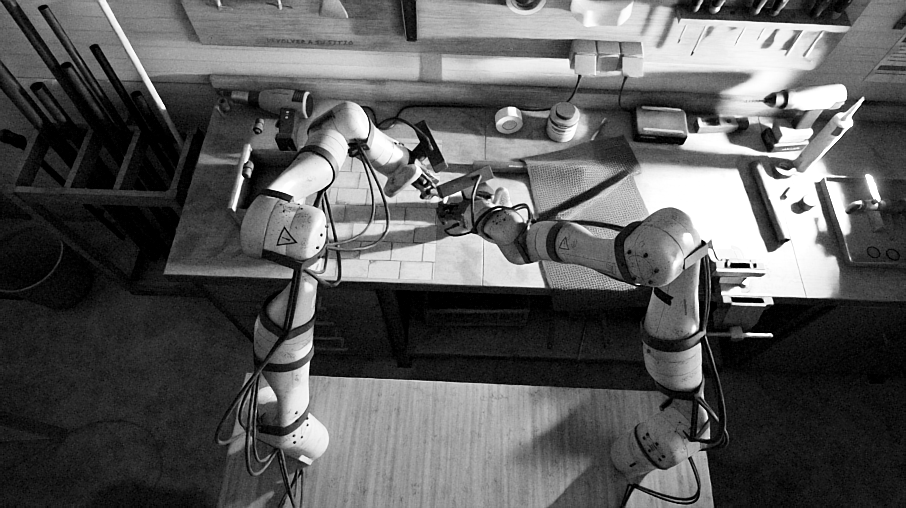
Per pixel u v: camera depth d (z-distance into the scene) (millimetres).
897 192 1666
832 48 1545
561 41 1554
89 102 1690
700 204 1633
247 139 1702
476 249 1548
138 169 1826
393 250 1540
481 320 2219
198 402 2224
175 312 2394
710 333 1396
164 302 2413
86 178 1800
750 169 1696
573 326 2230
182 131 1835
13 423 1885
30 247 2329
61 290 2265
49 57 1568
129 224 2239
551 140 1727
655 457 1046
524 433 1311
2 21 1571
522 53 1596
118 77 1755
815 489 2130
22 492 2059
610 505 1244
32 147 1794
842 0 1372
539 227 977
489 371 2310
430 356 2205
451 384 1359
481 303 2265
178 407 2214
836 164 1712
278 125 1679
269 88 1745
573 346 2192
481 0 1443
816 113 1599
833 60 1612
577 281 1508
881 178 1660
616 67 1569
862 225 1610
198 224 1563
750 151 1727
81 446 2138
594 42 1542
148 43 1629
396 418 1319
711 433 2217
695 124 1748
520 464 1279
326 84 1723
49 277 2167
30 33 1500
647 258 776
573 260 916
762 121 1783
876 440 2219
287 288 843
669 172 1683
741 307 1349
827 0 1365
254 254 770
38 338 2327
